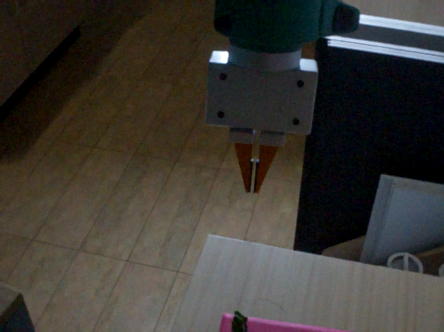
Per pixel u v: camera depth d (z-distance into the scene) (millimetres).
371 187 1384
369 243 1388
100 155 2301
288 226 2020
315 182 1418
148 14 3237
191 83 2698
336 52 1166
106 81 2708
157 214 2058
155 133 2410
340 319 656
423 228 1265
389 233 1301
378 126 1261
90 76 2742
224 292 684
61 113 2514
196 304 671
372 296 680
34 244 1943
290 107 506
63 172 2222
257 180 554
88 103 2572
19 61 2448
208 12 3258
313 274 706
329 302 674
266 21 450
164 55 2891
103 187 2161
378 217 1316
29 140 2370
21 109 2537
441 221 1238
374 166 1339
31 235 1974
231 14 460
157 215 2055
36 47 2563
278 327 647
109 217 2044
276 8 446
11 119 2480
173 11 3266
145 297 1787
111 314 1737
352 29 520
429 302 672
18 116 2497
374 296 680
